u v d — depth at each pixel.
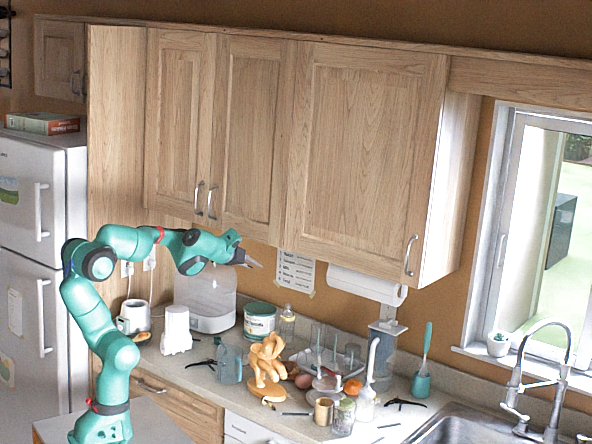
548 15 2.323
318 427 2.471
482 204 2.577
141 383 2.961
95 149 2.912
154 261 3.273
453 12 2.516
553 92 2.076
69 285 2.249
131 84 2.986
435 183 2.349
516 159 2.580
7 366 3.280
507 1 2.395
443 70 2.237
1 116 4.293
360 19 2.741
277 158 2.685
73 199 2.907
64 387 3.077
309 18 2.877
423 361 2.706
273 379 2.585
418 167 2.347
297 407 2.592
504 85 2.160
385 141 2.405
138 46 2.970
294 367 2.810
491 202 2.612
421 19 2.593
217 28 2.742
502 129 2.547
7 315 3.207
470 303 2.671
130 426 2.517
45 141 2.940
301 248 2.691
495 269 2.700
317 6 2.845
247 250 3.287
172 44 2.905
